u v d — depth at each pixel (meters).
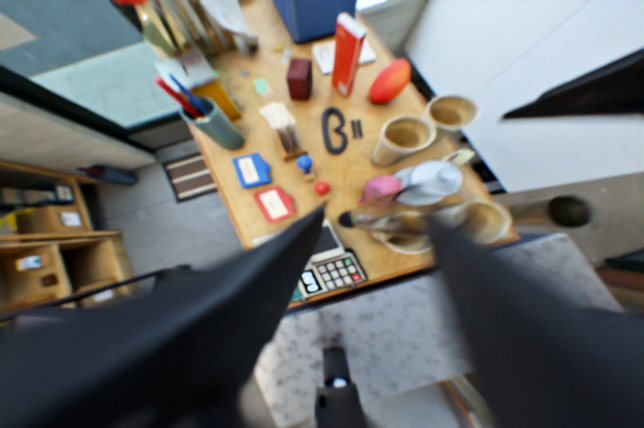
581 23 0.465
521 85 0.622
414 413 1.019
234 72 0.348
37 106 0.775
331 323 0.314
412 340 0.304
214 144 0.329
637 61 0.072
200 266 1.199
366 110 0.322
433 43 0.815
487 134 0.794
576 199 0.185
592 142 0.542
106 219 1.281
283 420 0.298
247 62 0.349
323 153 0.315
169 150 1.326
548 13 0.503
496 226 0.213
